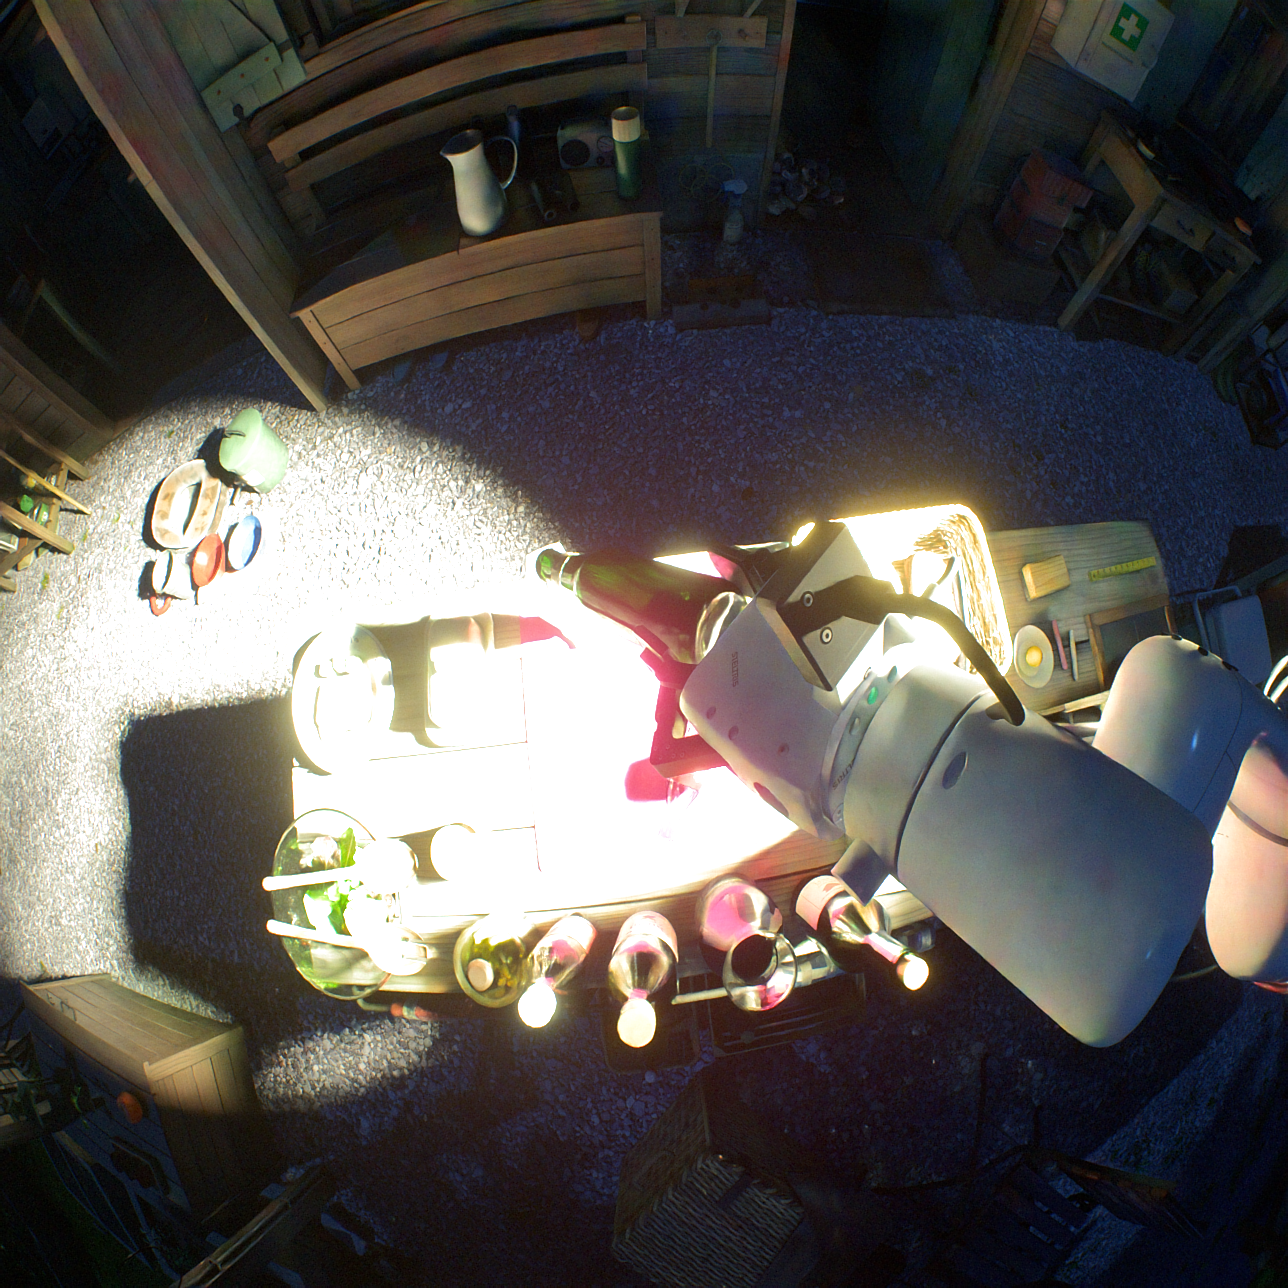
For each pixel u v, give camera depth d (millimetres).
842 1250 813
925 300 1756
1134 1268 885
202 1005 1283
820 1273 805
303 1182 1052
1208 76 639
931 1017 1297
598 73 1148
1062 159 1219
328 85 957
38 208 1162
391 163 1303
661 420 1666
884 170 1957
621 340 1728
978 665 132
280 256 1315
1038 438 1657
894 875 181
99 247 1869
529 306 1595
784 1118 1257
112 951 1288
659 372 1714
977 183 1565
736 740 237
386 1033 1310
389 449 1667
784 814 237
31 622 1609
